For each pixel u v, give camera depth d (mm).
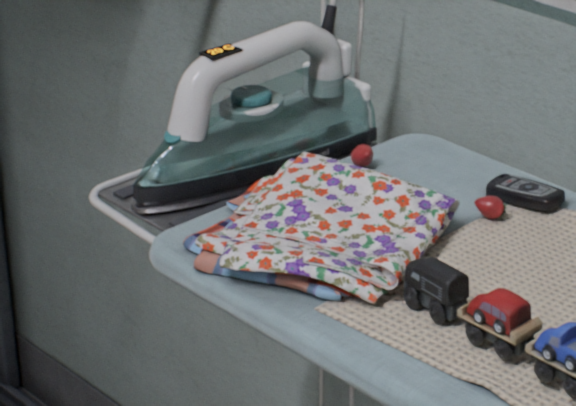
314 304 1109
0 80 2211
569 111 1401
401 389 1008
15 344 2422
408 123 1574
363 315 1094
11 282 2398
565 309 1117
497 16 1431
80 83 2044
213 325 1987
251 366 1949
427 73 1528
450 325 1086
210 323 1991
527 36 1411
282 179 1247
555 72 1399
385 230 1174
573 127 1404
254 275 1129
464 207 1283
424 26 1510
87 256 2184
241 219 1213
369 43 1579
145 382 2174
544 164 1447
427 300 1093
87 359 2287
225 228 1199
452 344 1061
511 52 1432
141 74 1924
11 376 2435
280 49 1344
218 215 1246
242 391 1985
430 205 1206
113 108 2001
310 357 1068
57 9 2027
